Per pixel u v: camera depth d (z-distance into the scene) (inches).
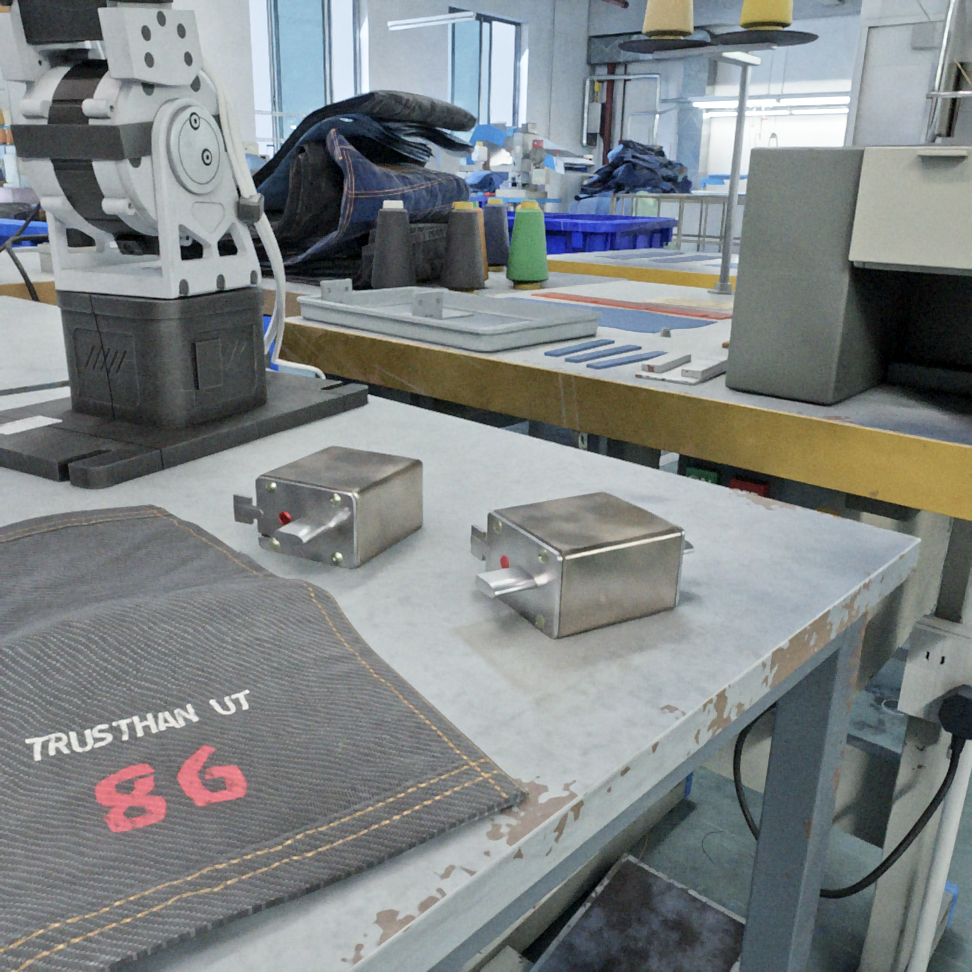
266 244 20.19
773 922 16.62
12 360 26.61
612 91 528.63
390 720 9.12
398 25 421.41
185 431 18.19
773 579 13.00
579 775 8.56
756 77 479.03
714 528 14.89
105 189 16.85
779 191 21.27
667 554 11.59
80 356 18.87
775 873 16.35
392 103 44.41
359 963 6.47
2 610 11.16
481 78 477.62
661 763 9.39
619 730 9.29
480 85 478.25
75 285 18.41
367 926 6.76
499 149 449.16
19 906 6.60
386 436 19.74
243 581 11.49
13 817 7.62
